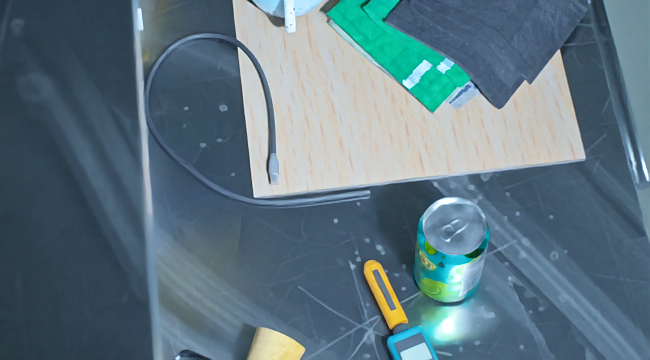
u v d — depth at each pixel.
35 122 0.779
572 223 1.356
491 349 1.297
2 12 0.814
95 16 0.811
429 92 1.403
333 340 1.305
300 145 1.401
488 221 1.359
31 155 0.769
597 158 1.389
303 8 1.435
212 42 1.466
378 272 1.311
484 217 1.235
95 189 0.758
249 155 1.401
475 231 1.234
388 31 1.427
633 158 1.500
